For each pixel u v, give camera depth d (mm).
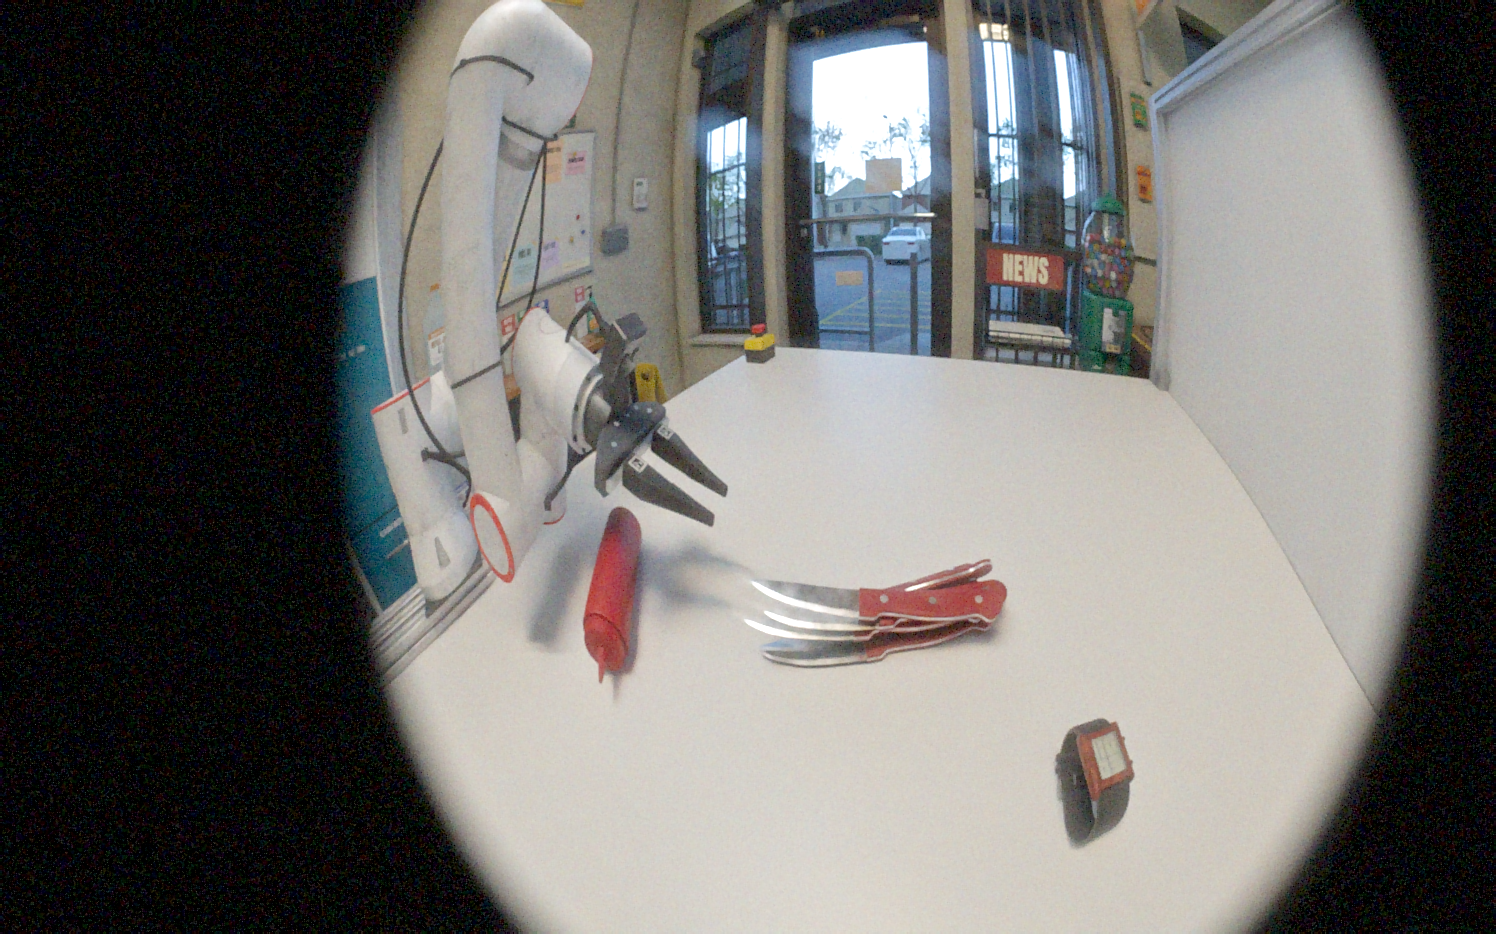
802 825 156
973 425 681
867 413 737
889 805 175
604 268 1546
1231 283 443
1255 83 208
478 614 149
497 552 149
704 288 2280
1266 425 322
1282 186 215
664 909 61
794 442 637
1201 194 525
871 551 413
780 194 1900
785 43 1678
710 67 1908
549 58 154
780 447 622
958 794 179
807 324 2163
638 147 1625
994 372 931
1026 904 90
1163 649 229
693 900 78
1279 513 253
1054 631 293
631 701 201
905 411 741
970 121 1490
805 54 1754
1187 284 657
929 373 931
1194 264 609
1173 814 91
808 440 644
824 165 1923
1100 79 1178
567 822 68
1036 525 432
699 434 658
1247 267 374
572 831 65
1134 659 236
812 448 620
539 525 228
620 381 276
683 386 2337
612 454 244
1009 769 188
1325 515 134
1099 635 274
